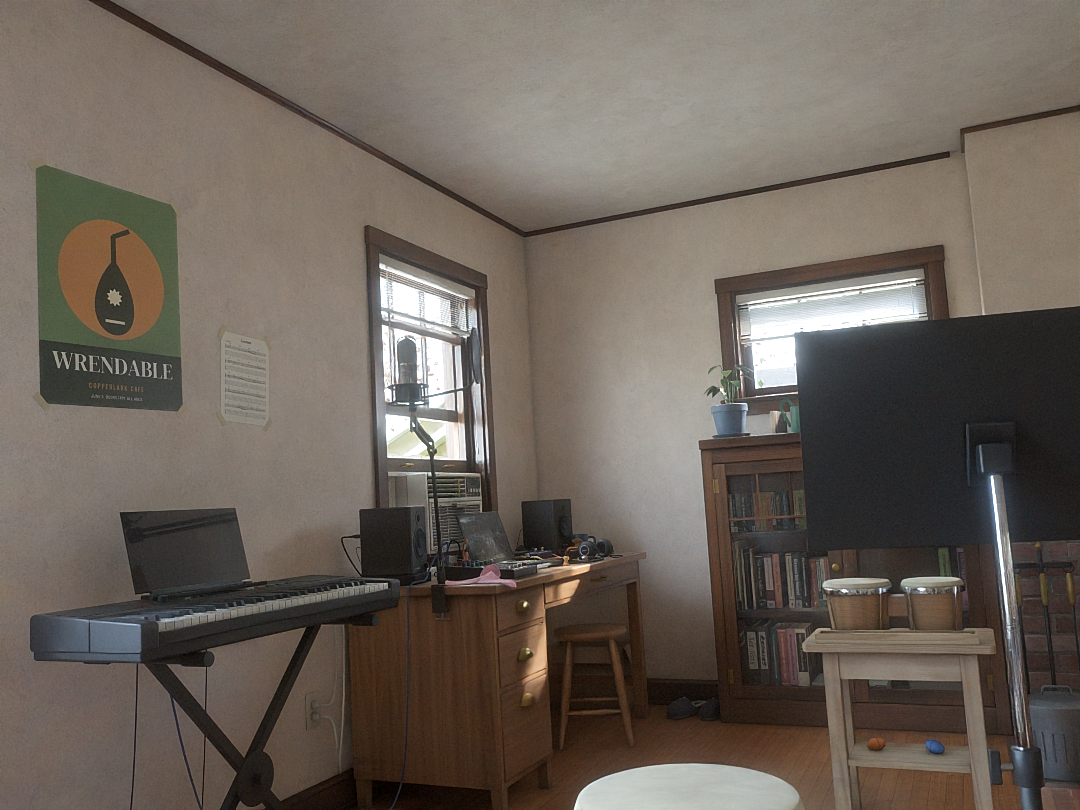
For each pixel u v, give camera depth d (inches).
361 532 127.75
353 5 105.94
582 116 140.06
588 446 188.84
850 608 111.50
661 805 49.01
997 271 150.10
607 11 110.42
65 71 96.72
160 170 107.25
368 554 127.23
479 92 129.97
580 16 111.20
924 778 124.42
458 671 120.37
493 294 182.52
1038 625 136.20
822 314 172.83
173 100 110.16
